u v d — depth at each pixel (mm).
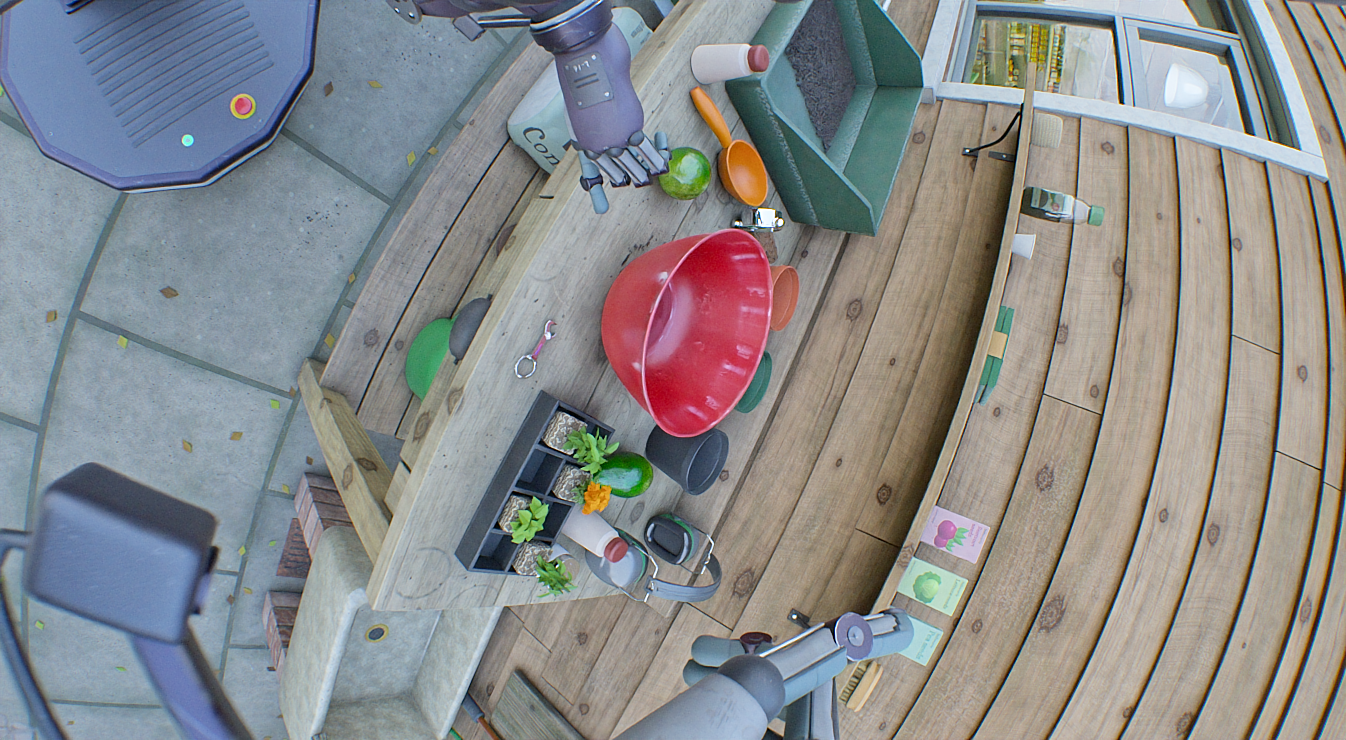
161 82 398
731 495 930
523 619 1062
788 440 909
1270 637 321
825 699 120
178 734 670
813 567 793
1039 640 546
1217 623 390
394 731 865
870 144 933
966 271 840
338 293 985
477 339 491
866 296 940
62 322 448
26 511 389
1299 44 453
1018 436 693
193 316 699
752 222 743
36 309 394
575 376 602
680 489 925
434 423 478
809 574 791
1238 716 302
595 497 559
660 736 86
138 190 460
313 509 891
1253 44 571
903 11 1198
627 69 303
